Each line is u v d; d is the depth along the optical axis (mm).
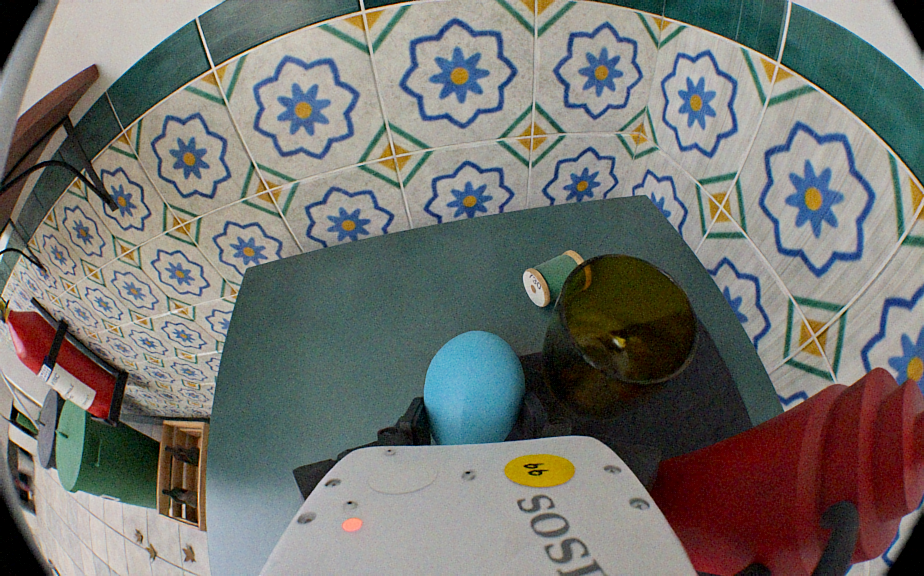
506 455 89
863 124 53
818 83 77
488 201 365
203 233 298
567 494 62
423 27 200
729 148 191
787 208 146
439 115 270
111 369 477
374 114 255
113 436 500
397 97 247
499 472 77
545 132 302
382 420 195
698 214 256
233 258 342
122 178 196
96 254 242
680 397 182
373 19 185
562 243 286
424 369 218
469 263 278
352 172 298
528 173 344
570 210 316
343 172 295
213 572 106
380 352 228
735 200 202
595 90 267
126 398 647
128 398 647
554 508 57
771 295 176
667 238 283
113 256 261
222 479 159
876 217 63
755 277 193
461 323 240
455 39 213
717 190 221
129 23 84
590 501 58
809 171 115
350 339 237
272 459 175
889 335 55
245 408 199
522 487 68
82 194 172
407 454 94
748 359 190
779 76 109
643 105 283
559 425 125
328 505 62
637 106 284
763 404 163
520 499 62
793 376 150
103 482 360
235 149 238
